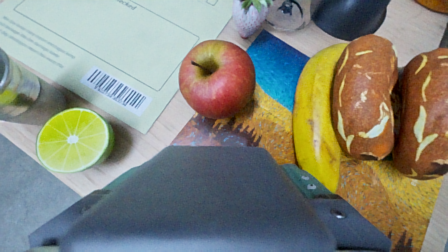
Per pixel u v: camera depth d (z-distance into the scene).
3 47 0.167
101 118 0.131
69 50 0.172
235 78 0.111
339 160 0.137
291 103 0.177
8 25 0.174
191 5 0.197
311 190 0.080
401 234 0.153
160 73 0.173
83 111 0.132
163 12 0.191
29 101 0.123
